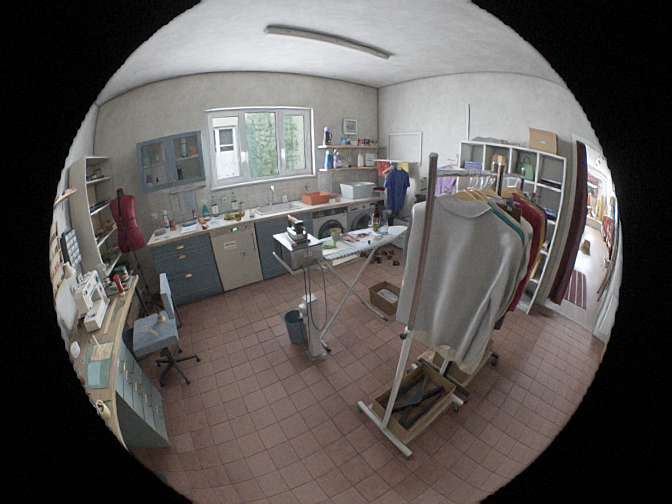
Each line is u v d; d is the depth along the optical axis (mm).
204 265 2485
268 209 3178
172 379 1510
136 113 1789
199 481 747
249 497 747
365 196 3635
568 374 1190
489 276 716
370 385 1597
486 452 916
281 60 2214
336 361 1834
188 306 2490
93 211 1409
